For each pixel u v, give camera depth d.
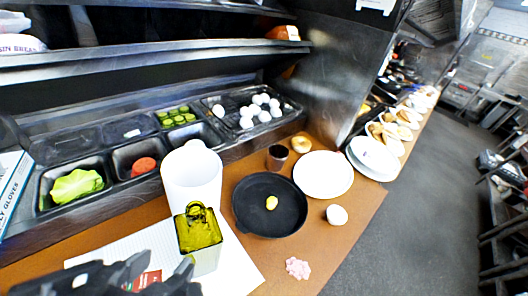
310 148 0.828
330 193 0.621
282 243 0.485
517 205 1.676
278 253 0.462
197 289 0.135
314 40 0.720
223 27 0.586
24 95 0.328
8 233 0.304
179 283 0.140
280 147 0.695
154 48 0.349
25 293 0.093
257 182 0.632
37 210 0.347
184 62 0.481
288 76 0.888
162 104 0.736
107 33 0.399
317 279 0.422
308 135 0.904
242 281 0.397
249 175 0.606
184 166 0.493
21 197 0.362
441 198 1.924
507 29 3.731
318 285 0.411
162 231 0.453
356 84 0.656
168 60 0.387
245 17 0.599
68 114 0.524
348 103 0.705
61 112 0.507
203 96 0.852
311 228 0.531
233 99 0.879
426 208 1.774
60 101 0.444
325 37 0.681
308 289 0.402
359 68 0.627
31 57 0.236
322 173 0.702
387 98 1.442
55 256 0.356
